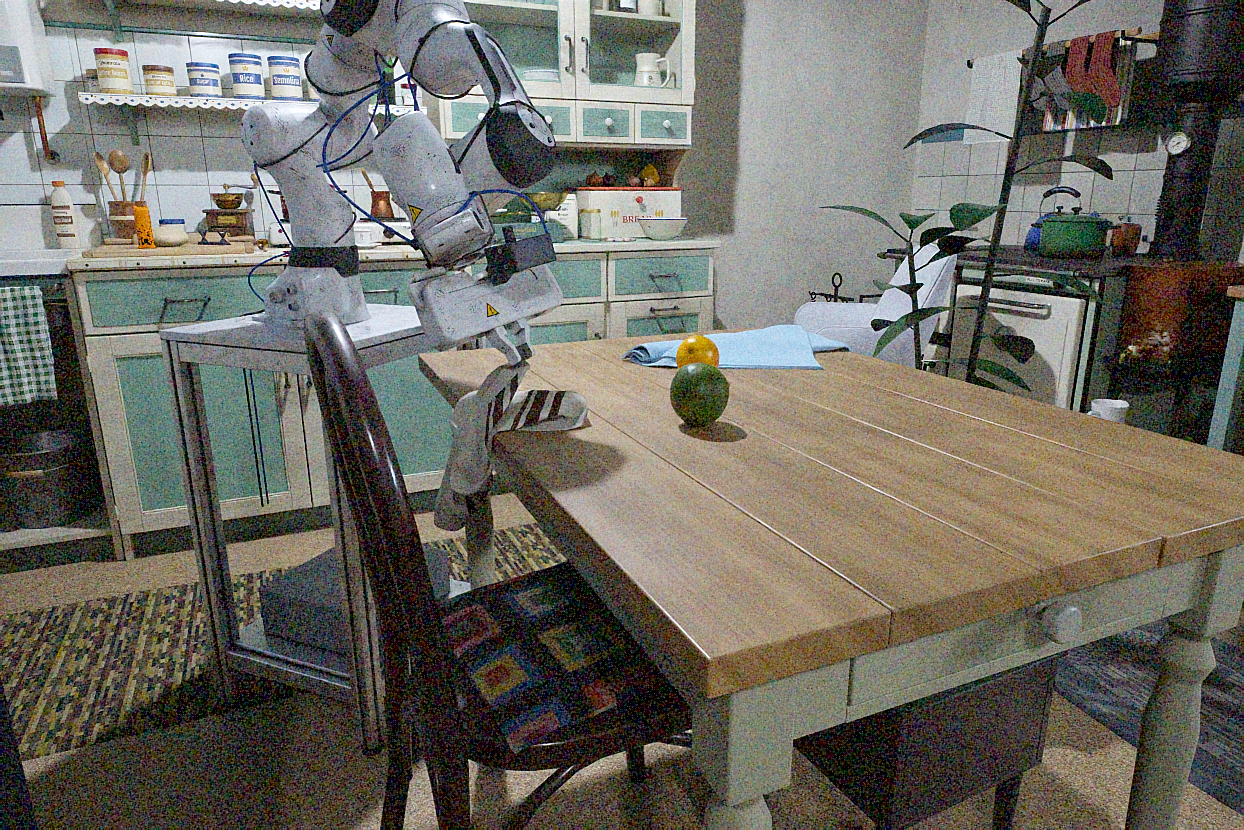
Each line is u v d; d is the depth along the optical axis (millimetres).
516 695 871
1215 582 766
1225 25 2213
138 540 2291
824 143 3496
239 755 1473
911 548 608
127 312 2093
